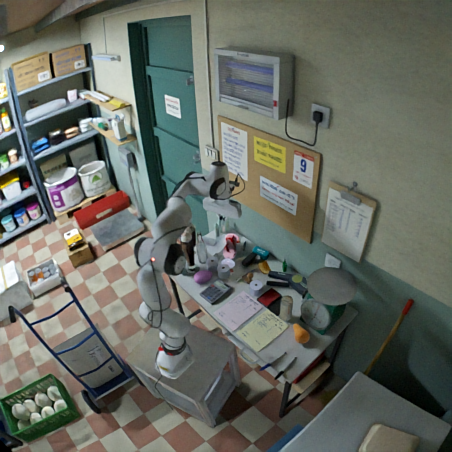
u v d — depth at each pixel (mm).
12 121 2752
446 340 1125
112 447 1339
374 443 800
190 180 1384
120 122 2505
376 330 1443
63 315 2203
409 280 1187
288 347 1334
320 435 892
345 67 1033
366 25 898
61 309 1247
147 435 1468
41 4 1121
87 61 3046
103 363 1570
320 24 1019
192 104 2075
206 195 1370
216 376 1381
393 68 904
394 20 819
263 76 1323
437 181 949
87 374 1489
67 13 1340
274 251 1810
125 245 2988
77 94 3088
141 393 1734
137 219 3213
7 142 2802
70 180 3156
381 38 884
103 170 3459
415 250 1116
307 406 1700
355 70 1010
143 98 2442
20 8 971
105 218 3334
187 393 1268
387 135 1029
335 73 1074
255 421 1618
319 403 1712
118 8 2052
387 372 1498
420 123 918
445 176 919
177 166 2597
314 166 1323
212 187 1351
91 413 1525
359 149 1140
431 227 1029
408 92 903
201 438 1497
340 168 1243
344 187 1247
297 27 1094
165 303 1163
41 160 3248
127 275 2658
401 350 1359
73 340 1535
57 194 3082
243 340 1369
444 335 1127
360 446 828
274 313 1490
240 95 1478
